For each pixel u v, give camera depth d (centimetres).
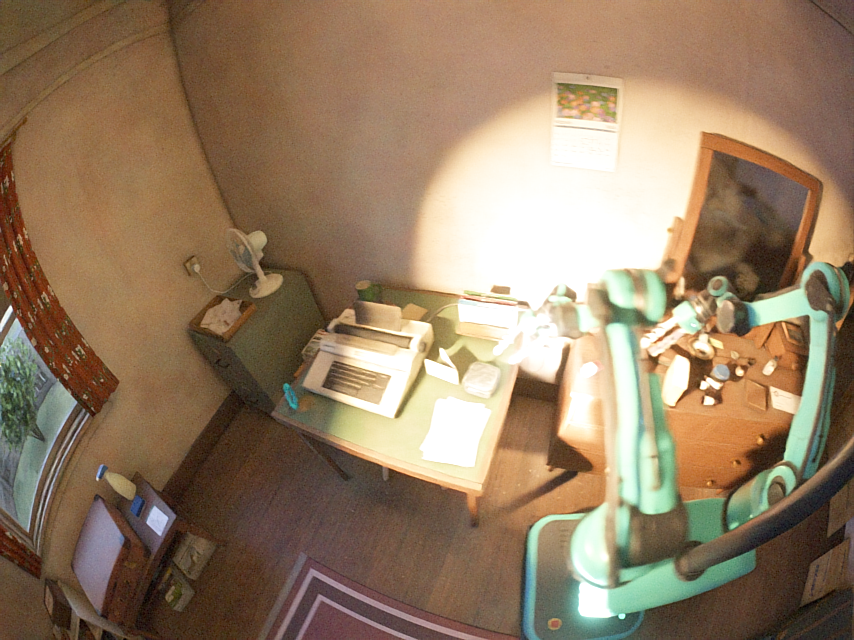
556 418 142.8
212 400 175.4
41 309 63.7
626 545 32.2
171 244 136.4
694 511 46.7
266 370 159.1
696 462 99.9
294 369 180.4
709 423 83.6
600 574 38.4
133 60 75.3
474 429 97.9
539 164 97.8
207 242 158.3
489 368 108.7
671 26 50.5
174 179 128.4
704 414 80.2
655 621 81.6
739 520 37.9
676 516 31.6
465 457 91.4
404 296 150.7
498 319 120.3
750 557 33.5
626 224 99.5
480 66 81.9
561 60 72.5
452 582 116.0
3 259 35.6
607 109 77.0
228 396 187.2
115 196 98.9
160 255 131.3
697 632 66.1
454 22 73.8
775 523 20.2
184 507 138.3
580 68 72.1
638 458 36.4
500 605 105.6
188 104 119.9
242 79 104.8
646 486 34.5
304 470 162.7
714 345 97.9
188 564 111.5
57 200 67.0
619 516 32.9
